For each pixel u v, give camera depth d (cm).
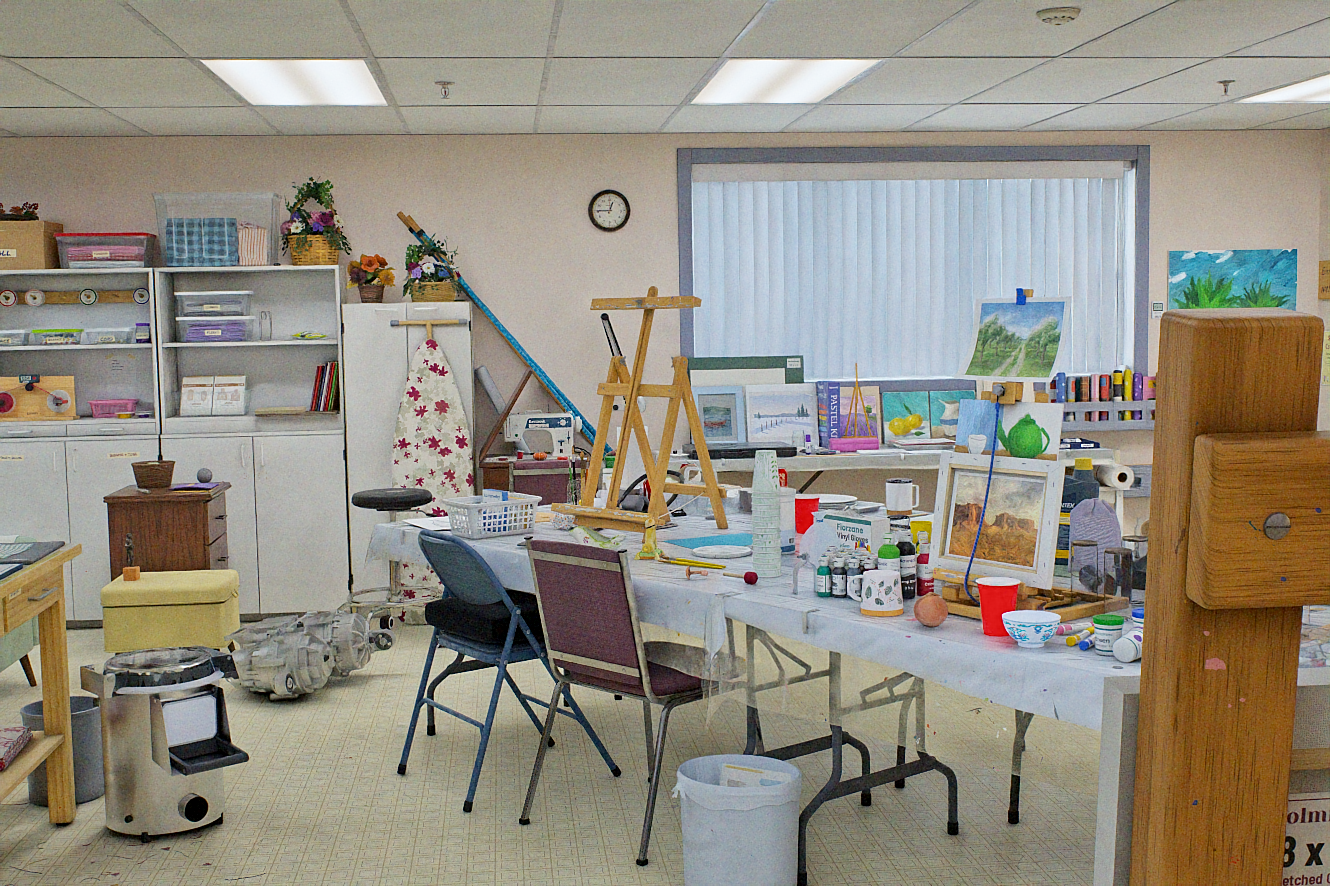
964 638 326.2
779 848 361.3
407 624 709.7
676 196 762.0
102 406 725.1
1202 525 52.6
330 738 521.4
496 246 754.7
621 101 642.6
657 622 401.3
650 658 426.4
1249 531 52.2
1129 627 334.3
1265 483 52.0
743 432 762.4
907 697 399.8
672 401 474.6
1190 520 53.5
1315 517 52.4
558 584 414.3
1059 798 444.0
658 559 436.8
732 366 769.0
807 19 468.8
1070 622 340.6
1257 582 52.6
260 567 718.5
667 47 514.1
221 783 434.9
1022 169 779.6
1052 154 778.7
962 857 397.8
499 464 708.2
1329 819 62.7
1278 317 53.0
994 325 352.6
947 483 357.3
